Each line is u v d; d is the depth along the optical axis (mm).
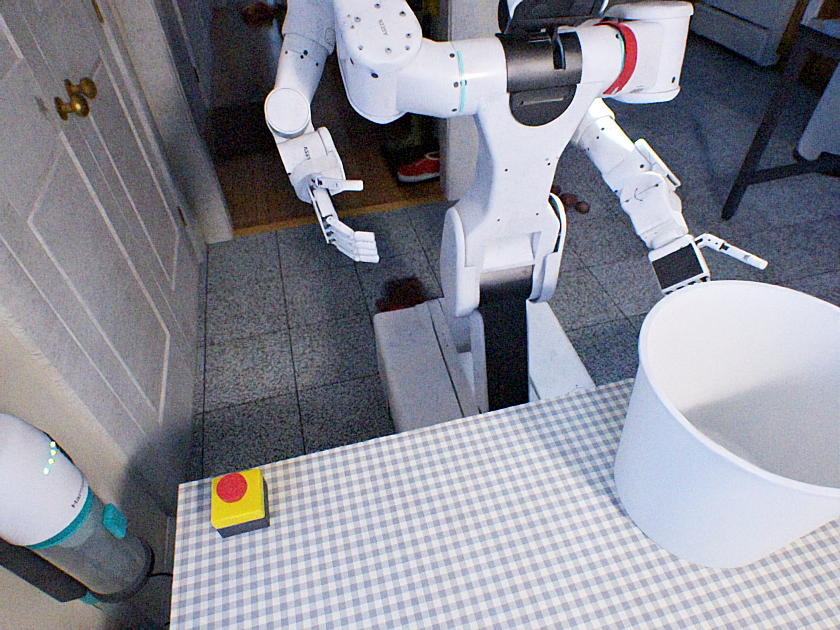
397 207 2588
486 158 885
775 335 698
